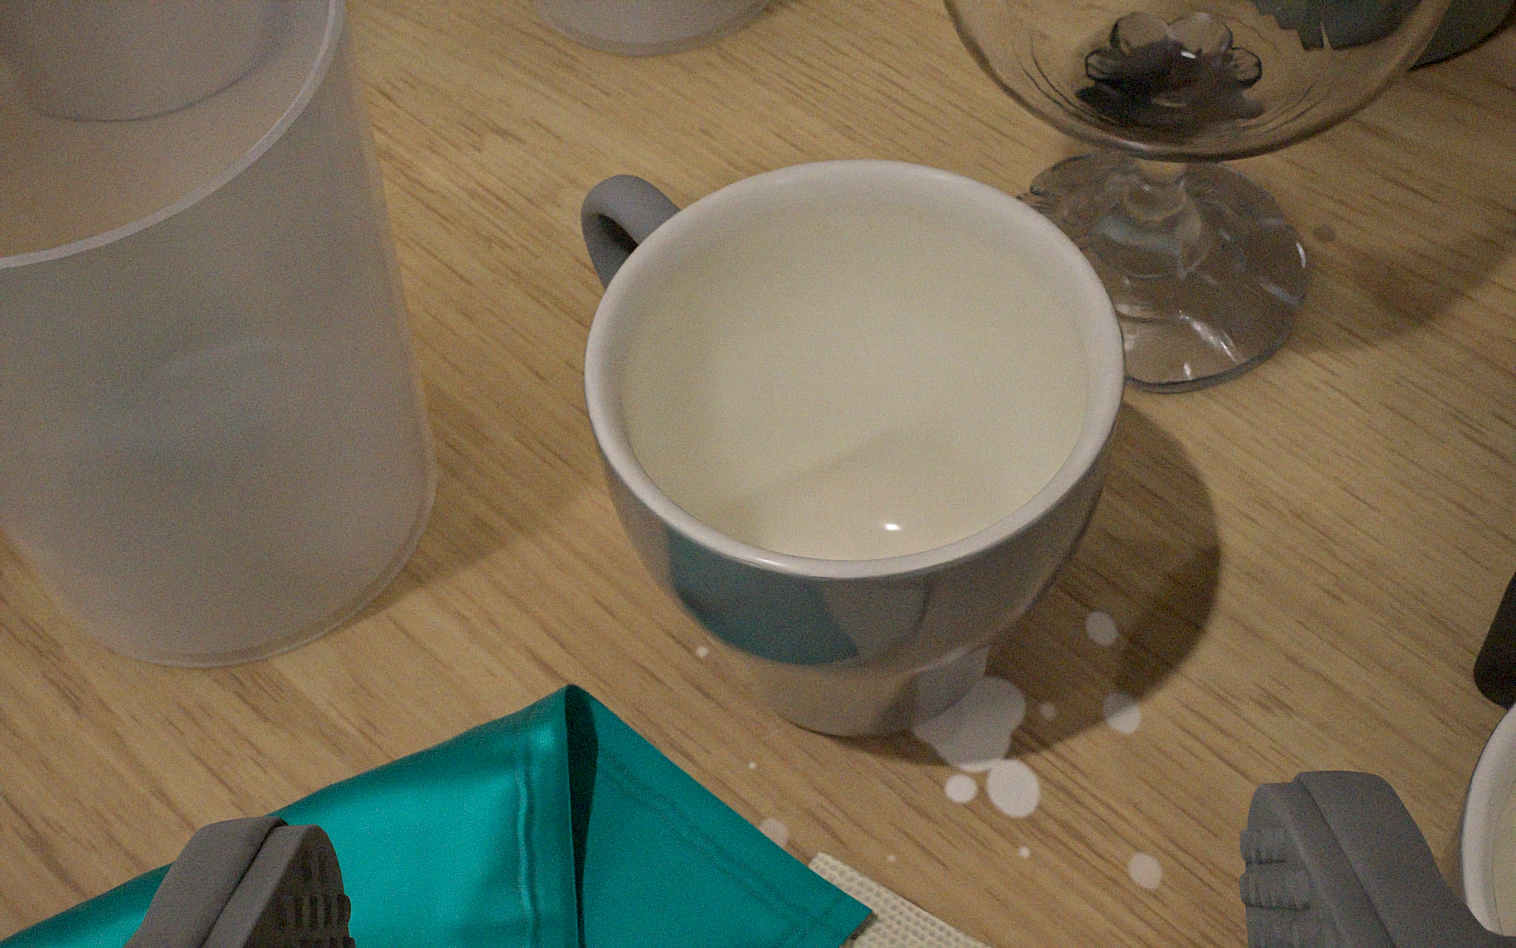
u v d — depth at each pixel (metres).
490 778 0.342
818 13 0.469
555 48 0.467
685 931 0.336
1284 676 0.359
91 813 0.357
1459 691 0.356
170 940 0.157
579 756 0.357
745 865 0.342
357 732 0.364
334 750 0.362
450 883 0.337
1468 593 0.367
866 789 0.351
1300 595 0.369
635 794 0.352
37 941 0.332
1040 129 0.442
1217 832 0.343
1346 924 0.150
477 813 0.340
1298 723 0.354
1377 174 0.429
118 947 0.331
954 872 0.341
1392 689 0.357
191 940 0.157
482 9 0.476
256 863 0.171
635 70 0.461
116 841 0.354
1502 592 0.367
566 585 0.380
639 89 0.457
